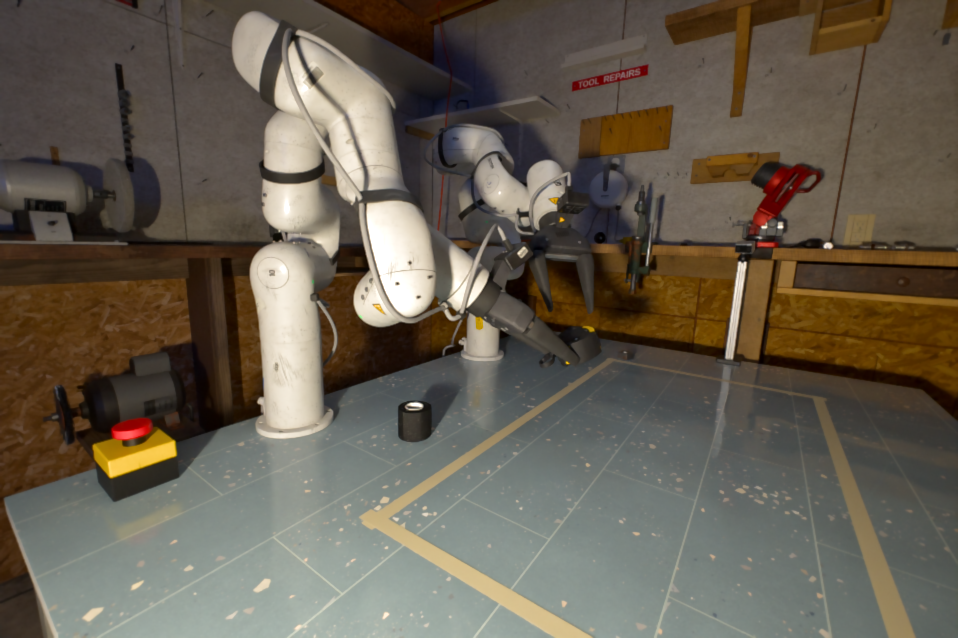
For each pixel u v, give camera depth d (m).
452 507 0.498
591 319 2.003
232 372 1.694
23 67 1.139
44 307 1.231
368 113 0.496
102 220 1.311
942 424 0.788
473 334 1.132
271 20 0.480
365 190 0.467
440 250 0.525
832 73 1.387
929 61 1.255
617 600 0.373
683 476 0.581
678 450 0.656
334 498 0.509
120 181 1.088
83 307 1.301
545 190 0.766
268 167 0.608
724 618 0.358
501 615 0.355
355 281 2.134
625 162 1.819
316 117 0.483
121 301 1.375
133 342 1.415
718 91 1.583
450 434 0.688
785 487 0.561
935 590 0.395
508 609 0.361
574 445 0.663
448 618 0.351
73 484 0.522
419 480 0.553
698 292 1.715
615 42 1.771
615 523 0.478
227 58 1.536
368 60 1.900
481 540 0.444
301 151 0.607
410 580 0.389
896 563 0.428
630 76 1.762
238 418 1.737
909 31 1.272
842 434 0.732
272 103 0.476
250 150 1.642
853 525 0.486
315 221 0.656
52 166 1.018
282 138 0.595
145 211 1.397
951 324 1.295
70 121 1.226
